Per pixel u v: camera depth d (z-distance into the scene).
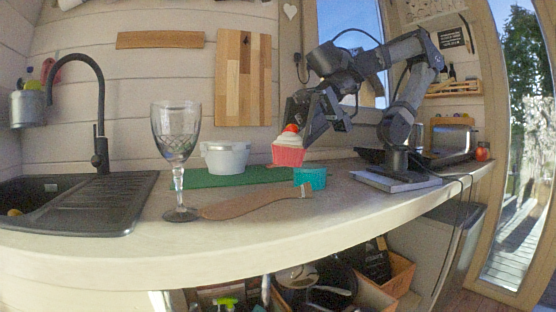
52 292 0.137
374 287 0.740
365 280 0.797
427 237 0.844
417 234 0.901
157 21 0.627
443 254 0.746
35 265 0.112
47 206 0.232
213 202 0.378
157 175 0.568
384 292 0.694
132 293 0.196
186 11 0.667
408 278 0.836
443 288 0.702
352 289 0.741
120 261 0.167
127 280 0.169
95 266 0.153
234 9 0.742
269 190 0.449
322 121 0.406
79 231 0.187
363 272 0.893
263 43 0.779
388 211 0.326
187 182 0.507
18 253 0.099
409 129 0.480
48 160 0.490
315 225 0.284
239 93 0.761
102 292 0.177
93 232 0.196
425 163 0.575
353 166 0.766
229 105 0.750
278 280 0.785
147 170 0.626
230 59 0.734
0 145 0.285
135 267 0.174
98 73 0.487
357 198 0.394
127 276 0.170
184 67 0.693
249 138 0.821
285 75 0.840
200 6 0.685
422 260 0.851
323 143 0.942
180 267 0.195
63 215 0.226
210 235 0.250
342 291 0.661
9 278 0.091
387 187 0.422
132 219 0.254
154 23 0.623
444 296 0.684
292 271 0.792
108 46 0.560
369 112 1.028
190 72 0.705
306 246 0.259
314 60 0.437
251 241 0.240
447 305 0.774
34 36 0.379
